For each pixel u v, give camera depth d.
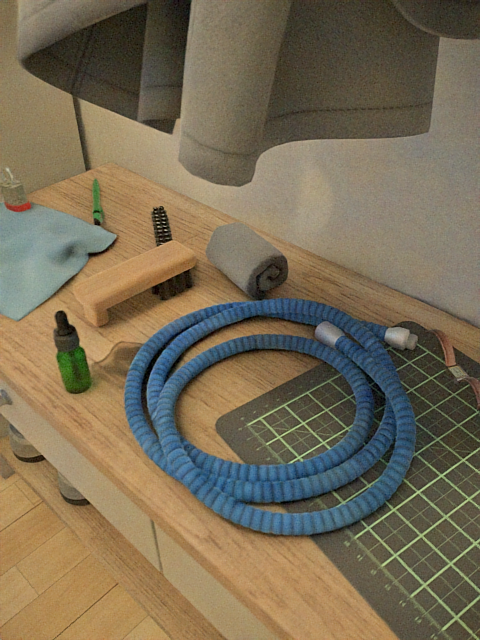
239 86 0.243
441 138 0.545
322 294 0.639
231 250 0.622
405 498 0.435
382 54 0.300
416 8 0.257
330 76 0.309
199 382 0.536
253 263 0.597
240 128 0.254
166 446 0.443
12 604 0.847
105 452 0.475
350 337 0.583
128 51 0.364
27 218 0.777
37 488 0.893
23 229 0.757
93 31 0.354
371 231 0.651
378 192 0.621
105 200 0.819
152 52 0.290
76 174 0.981
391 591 0.381
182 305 0.628
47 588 0.865
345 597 0.381
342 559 0.399
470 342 0.574
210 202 0.824
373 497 0.418
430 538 0.410
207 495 0.416
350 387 0.525
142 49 0.364
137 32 0.360
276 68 0.302
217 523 0.424
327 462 0.445
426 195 0.583
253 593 0.384
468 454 0.466
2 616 0.834
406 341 0.550
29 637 0.811
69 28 0.274
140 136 0.866
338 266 0.682
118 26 0.357
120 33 0.359
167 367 0.537
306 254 0.703
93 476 0.556
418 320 0.602
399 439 0.451
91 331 0.596
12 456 0.941
